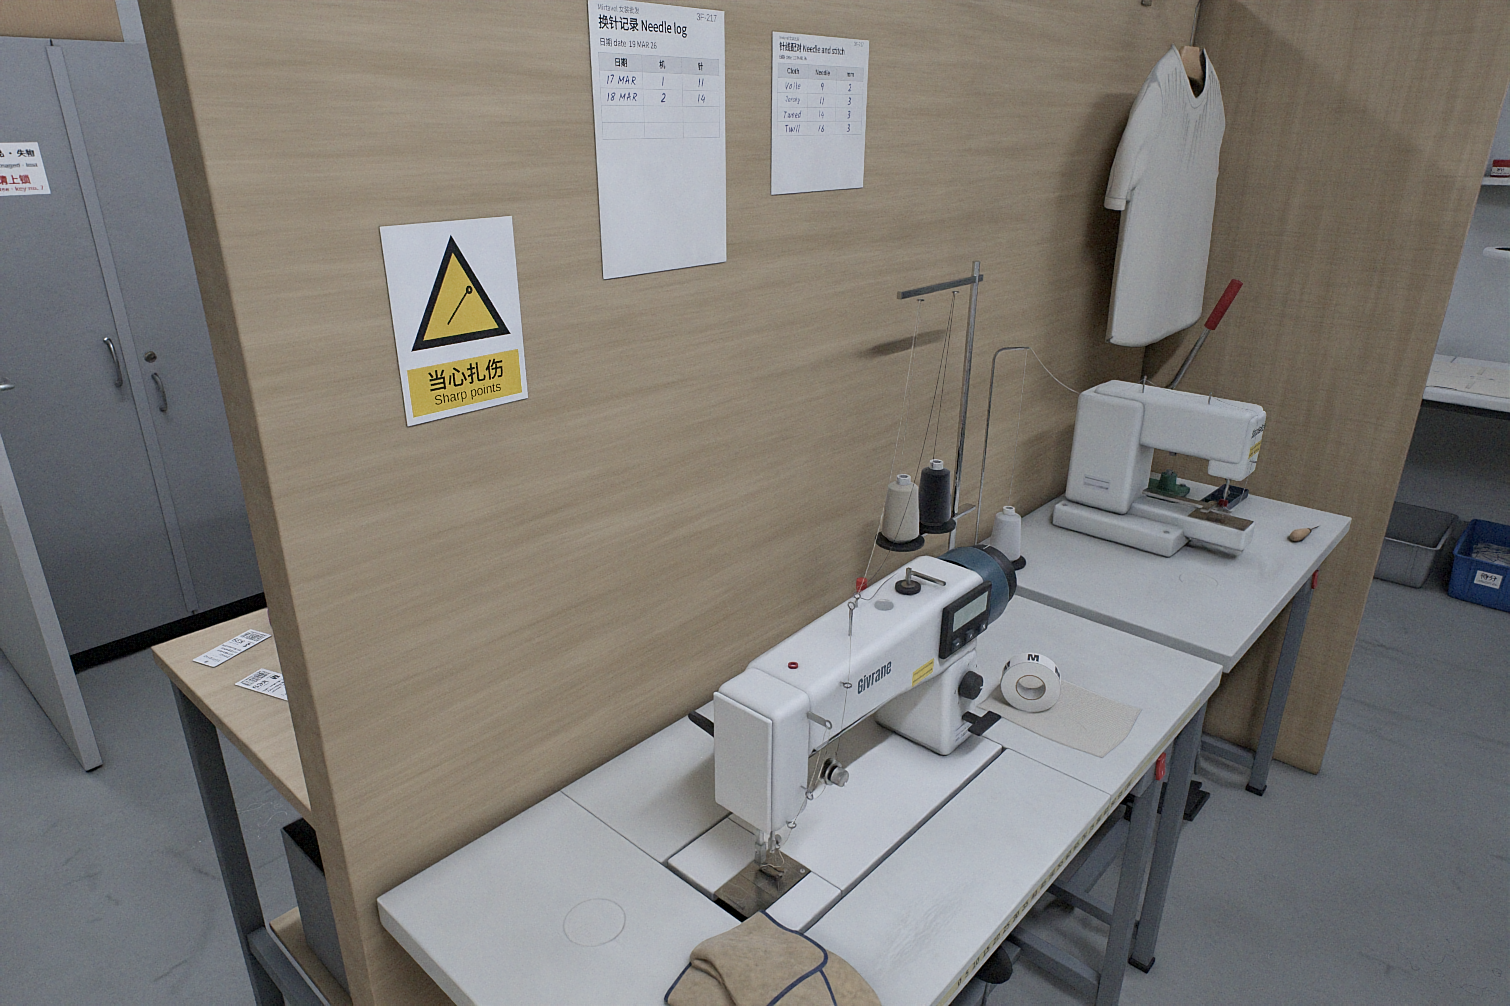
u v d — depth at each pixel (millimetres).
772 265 1342
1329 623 2371
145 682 2925
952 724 1324
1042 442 2161
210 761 1617
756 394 1388
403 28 885
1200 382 2421
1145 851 1652
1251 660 2530
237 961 1952
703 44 1148
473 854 1169
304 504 932
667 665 1397
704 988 971
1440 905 2084
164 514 3005
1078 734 1394
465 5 923
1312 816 2351
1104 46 1896
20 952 1974
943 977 1000
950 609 1221
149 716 2758
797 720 1033
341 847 1070
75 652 2924
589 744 1318
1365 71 2017
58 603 2856
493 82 964
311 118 846
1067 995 1872
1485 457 3769
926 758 1337
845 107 1367
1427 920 2045
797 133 1308
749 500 1439
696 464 1332
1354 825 2321
